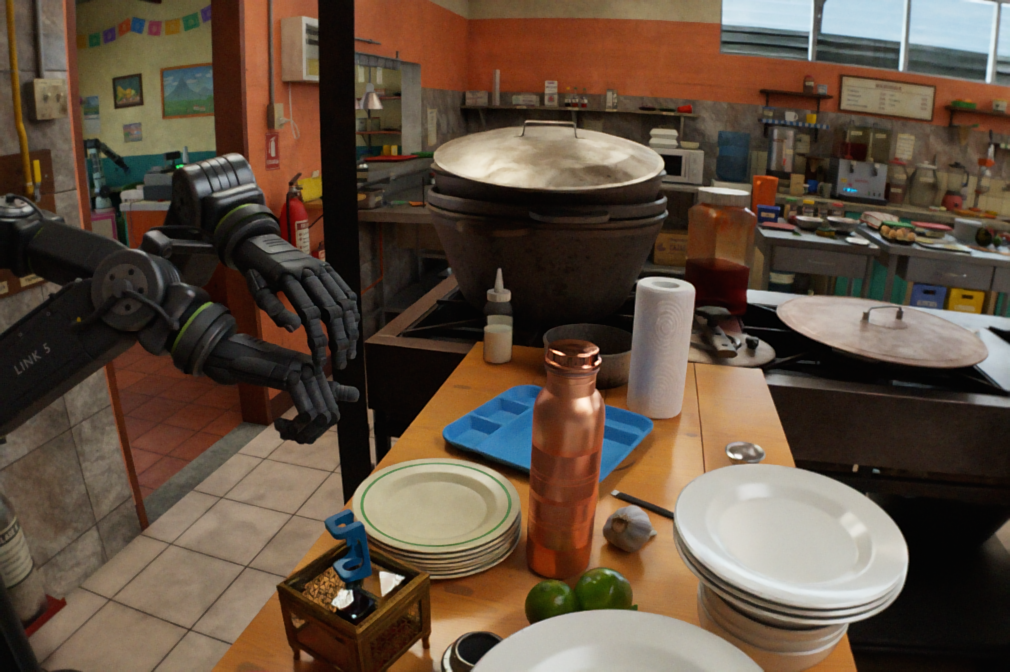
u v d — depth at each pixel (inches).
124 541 81.49
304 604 20.99
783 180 183.89
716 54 192.44
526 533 31.19
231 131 100.97
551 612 23.34
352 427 64.60
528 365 52.04
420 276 183.89
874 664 61.48
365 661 20.38
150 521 87.80
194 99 246.74
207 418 120.35
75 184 68.56
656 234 63.68
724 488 24.32
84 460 73.94
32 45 58.88
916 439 51.00
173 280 20.30
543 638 19.49
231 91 98.67
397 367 62.60
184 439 112.03
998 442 48.78
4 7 54.40
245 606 72.81
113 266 18.92
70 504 71.69
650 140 197.94
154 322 19.40
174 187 23.13
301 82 115.57
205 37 236.80
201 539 84.77
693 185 192.97
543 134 55.50
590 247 58.70
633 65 200.95
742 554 21.07
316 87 121.19
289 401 125.02
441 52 188.20
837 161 180.81
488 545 27.37
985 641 56.70
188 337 19.29
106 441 77.73
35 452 66.12
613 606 23.85
